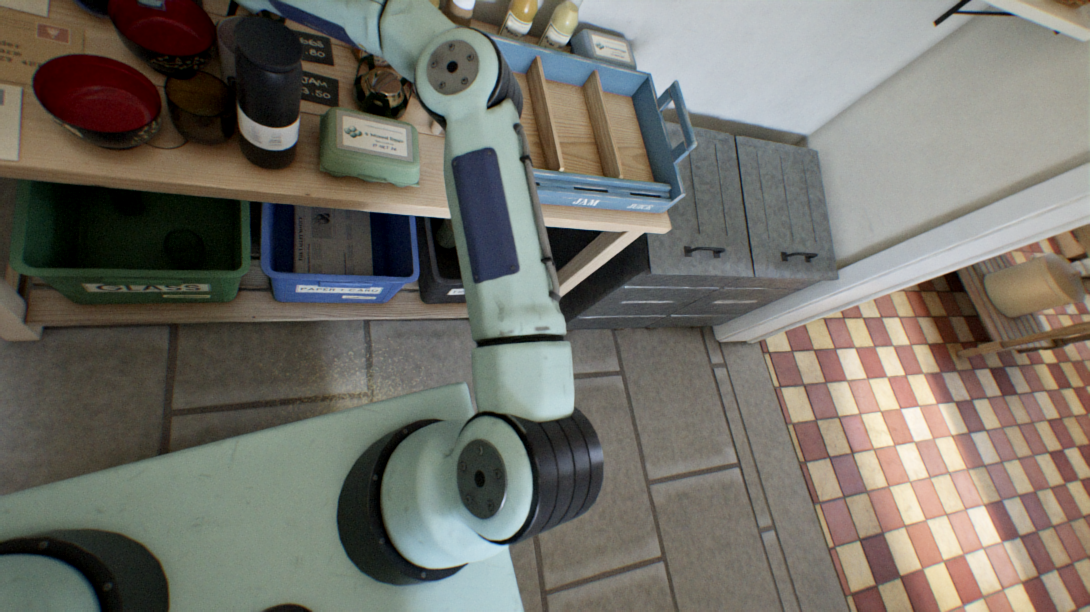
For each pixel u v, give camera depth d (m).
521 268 0.513
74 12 0.826
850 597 2.090
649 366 2.065
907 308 3.034
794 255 1.648
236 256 1.358
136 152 0.788
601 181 1.113
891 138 1.692
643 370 2.045
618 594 1.679
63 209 1.225
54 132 0.756
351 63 1.008
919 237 1.604
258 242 1.462
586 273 1.483
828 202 1.861
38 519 0.500
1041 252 4.059
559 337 0.527
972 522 2.575
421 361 1.662
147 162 0.789
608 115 1.181
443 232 1.642
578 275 1.487
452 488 0.506
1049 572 2.678
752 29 1.397
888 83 1.706
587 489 0.503
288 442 0.598
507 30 1.146
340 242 1.535
